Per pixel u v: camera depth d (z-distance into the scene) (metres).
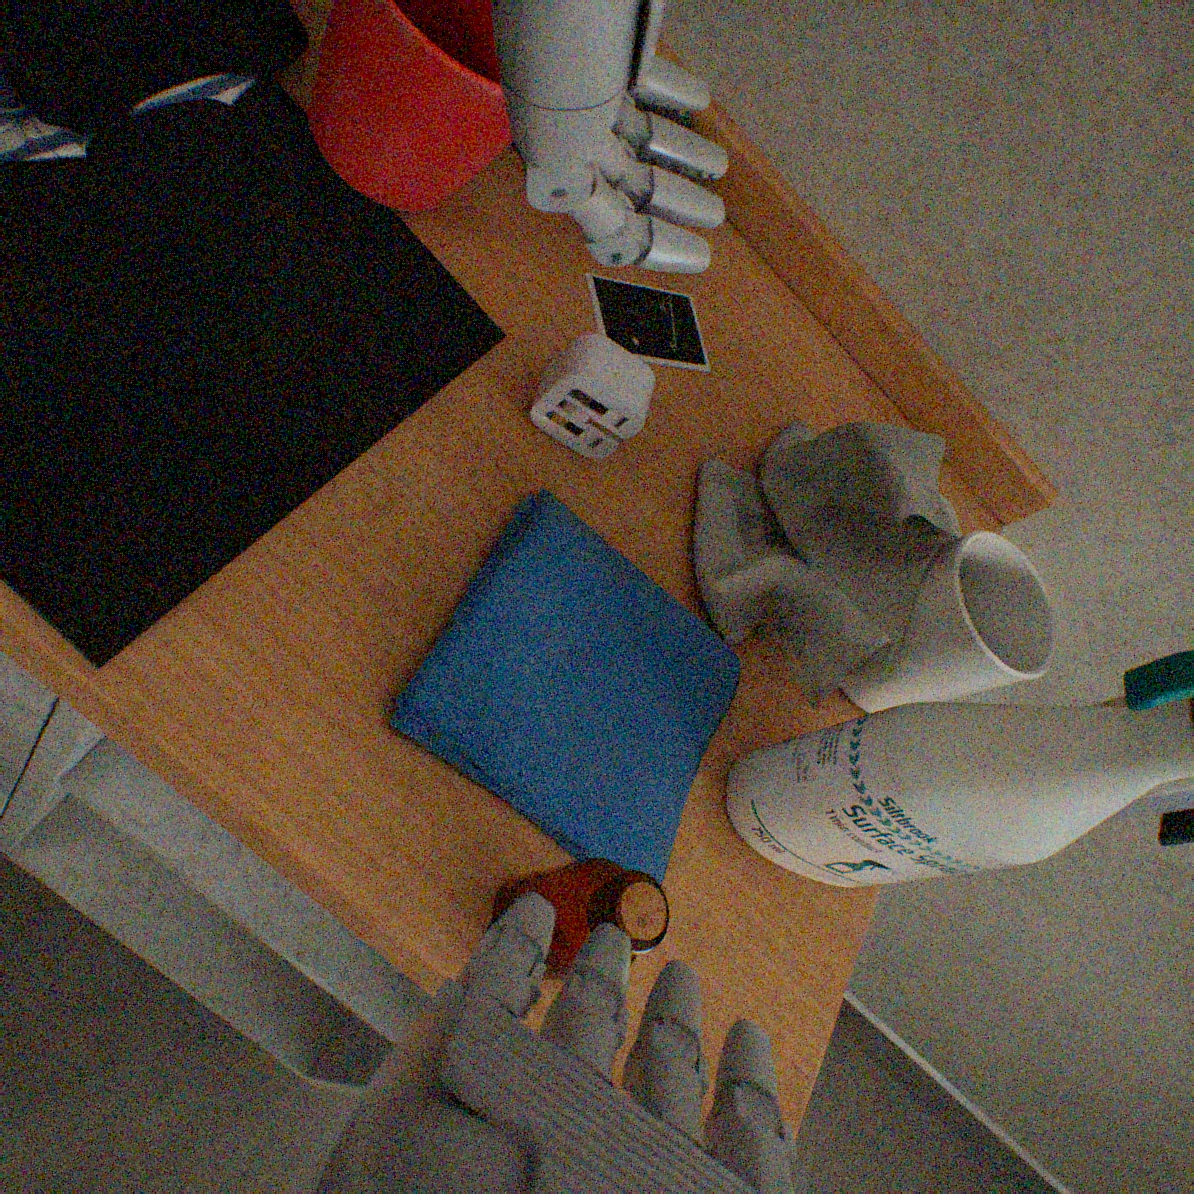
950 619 0.486
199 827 0.654
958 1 0.520
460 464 0.465
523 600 0.444
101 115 0.415
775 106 0.600
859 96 0.574
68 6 0.411
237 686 0.375
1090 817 0.384
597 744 0.444
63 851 0.872
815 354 0.650
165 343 0.401
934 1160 1.440
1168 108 0.509
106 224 0.404
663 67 0.299
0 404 0.358
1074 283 0.588
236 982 0.913
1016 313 0.616
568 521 0.471
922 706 0.408
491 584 0.438
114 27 0.423
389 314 0.467
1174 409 0.611
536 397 0.487
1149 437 0.630
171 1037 0.973
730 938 0.459
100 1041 0.940
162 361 0.397
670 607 0.492
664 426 0.549
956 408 0.659
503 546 0.452
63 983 0.940
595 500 0.503
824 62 0.570
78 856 0.877
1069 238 0.573
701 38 0.593
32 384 0.367
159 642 0.365
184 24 0.446
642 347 0.558
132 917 0.885
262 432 0.411
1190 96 0.501
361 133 0.446
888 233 0.620
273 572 0.397
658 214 0.293
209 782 0.359
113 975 0.964
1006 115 0.545
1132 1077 1.153
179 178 0.429
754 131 0.616
